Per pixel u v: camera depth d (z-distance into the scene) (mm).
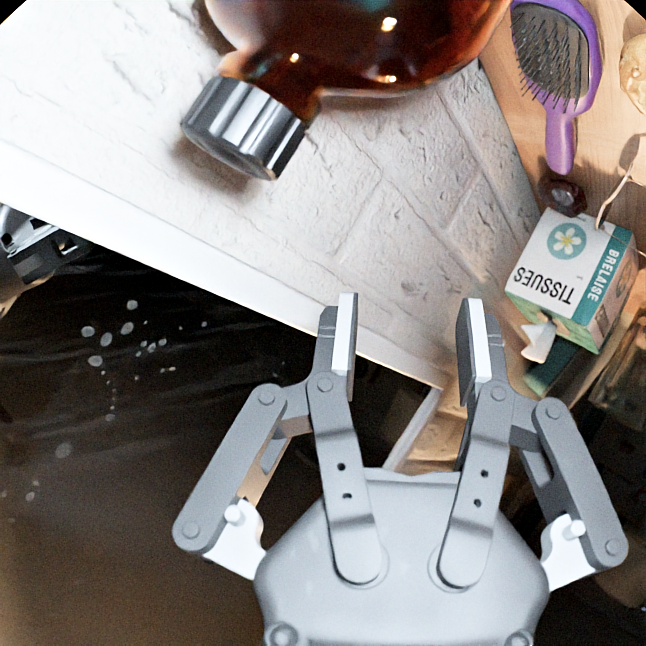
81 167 189
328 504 122
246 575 122
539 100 309
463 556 108
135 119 196
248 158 112
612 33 204
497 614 105
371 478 132
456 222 444
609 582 1565
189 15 184
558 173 397
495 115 407
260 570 118
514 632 104
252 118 108
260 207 275
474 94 368
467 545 110
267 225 287
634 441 4026
